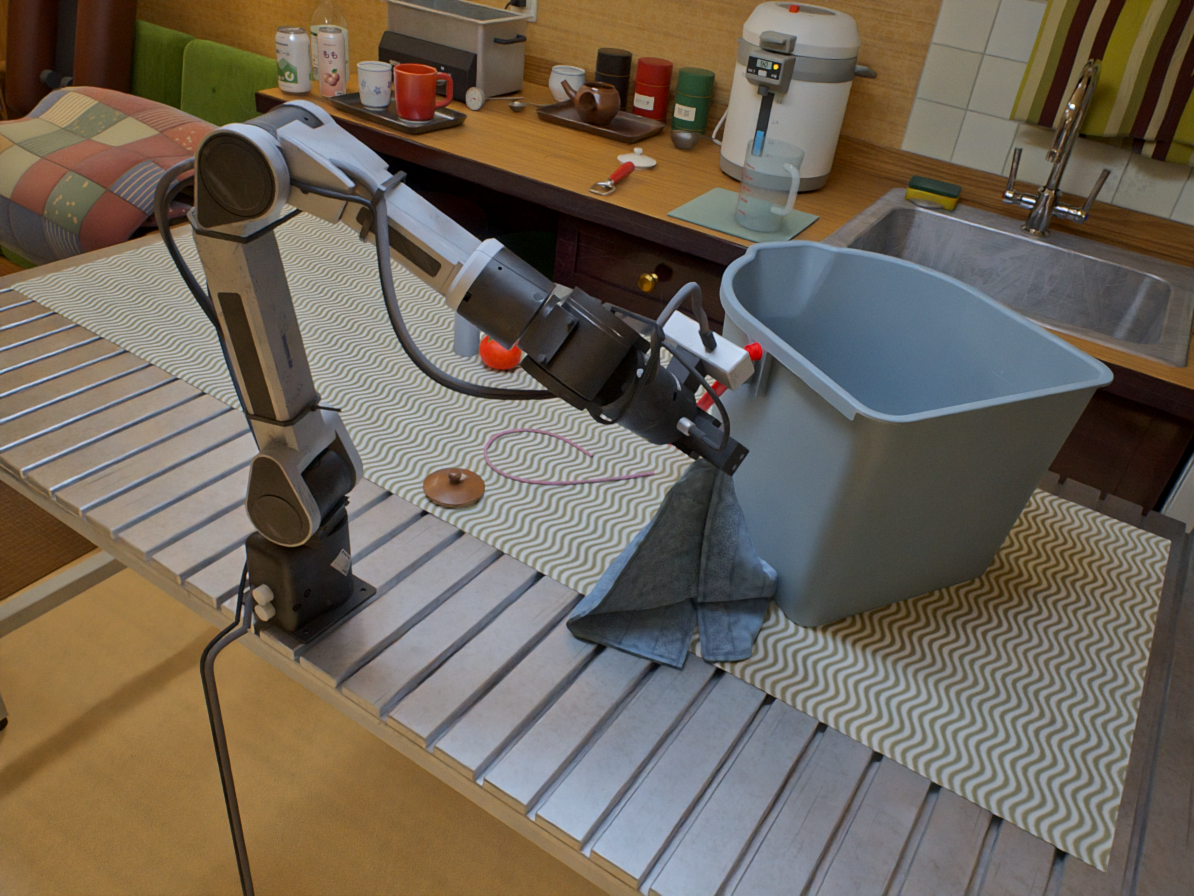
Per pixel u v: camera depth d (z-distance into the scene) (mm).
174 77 2619
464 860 1480
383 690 791
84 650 1739
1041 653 922
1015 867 719
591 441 1145
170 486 983
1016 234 1670
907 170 1847
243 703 1682
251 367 722
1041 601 989
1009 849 731
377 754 1626
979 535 942
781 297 1064
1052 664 910
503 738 765
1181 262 1656
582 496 1050
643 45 2038
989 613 963
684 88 1926
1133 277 1593
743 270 987
